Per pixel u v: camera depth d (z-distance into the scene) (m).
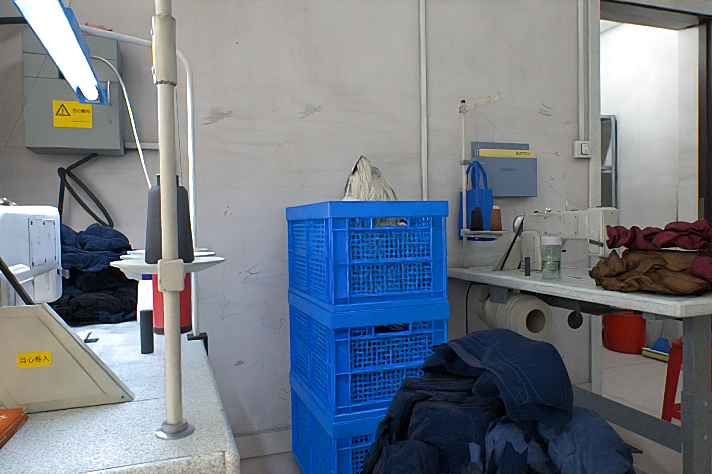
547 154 2.697
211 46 2.130
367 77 2.359
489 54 2.570
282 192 2.239
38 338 0.627
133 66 2.034
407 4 2.417
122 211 2.031
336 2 2.303
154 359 0.871
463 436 0.951
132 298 1.260
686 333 1.553
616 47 4.134
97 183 2.000
